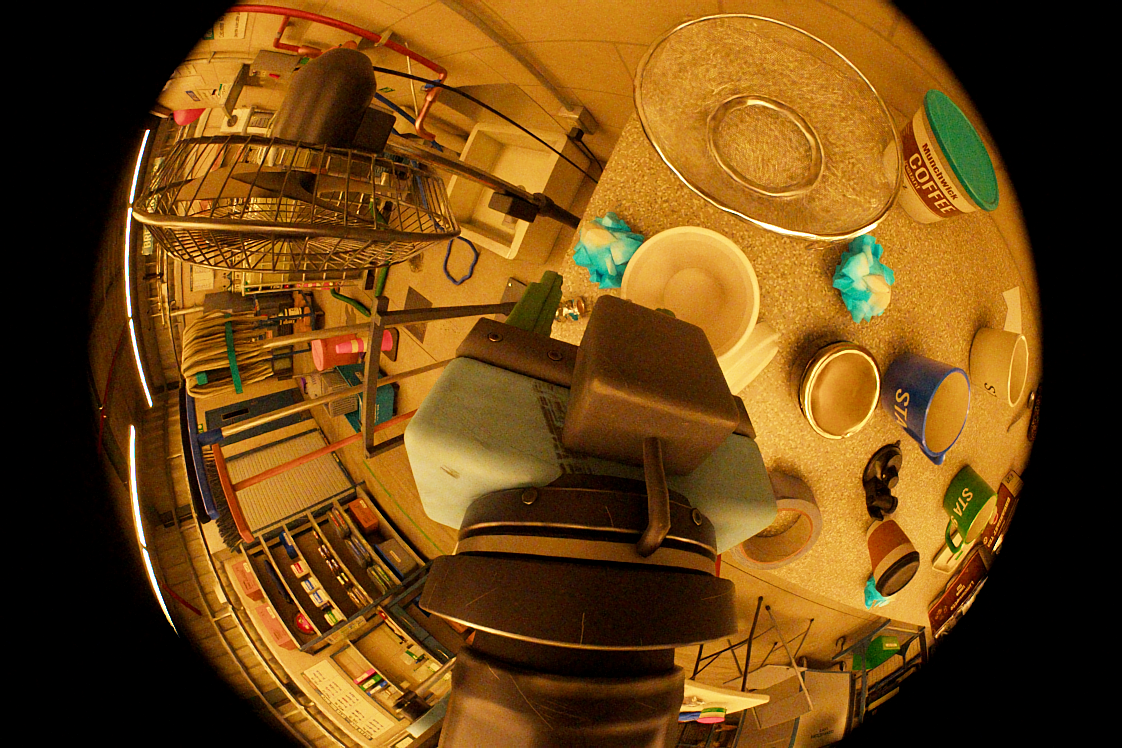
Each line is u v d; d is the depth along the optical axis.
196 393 0.242
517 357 0.079
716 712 0.412
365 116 0.217
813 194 0.196
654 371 0.052
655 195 0.272
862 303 0.163
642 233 0.286
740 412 0.087
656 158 0.263
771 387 0.250
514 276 1.440
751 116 0.195
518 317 0.112
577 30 0.311
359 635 1.519
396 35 0.352
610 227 0.260
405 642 1.592
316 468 2.970
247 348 0.352
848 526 0.206
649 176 0.271
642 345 0.058
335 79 0.141
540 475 0.053
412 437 0.052
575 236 0.319
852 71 0.105
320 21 0.167
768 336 0.186
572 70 0.470
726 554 1.141
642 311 0.071
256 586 1.018
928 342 0.145
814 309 0.218
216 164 1.311
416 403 1.997
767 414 0.254
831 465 0.221
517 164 1.284
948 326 0.123
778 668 0.594
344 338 2.220
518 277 1.430
